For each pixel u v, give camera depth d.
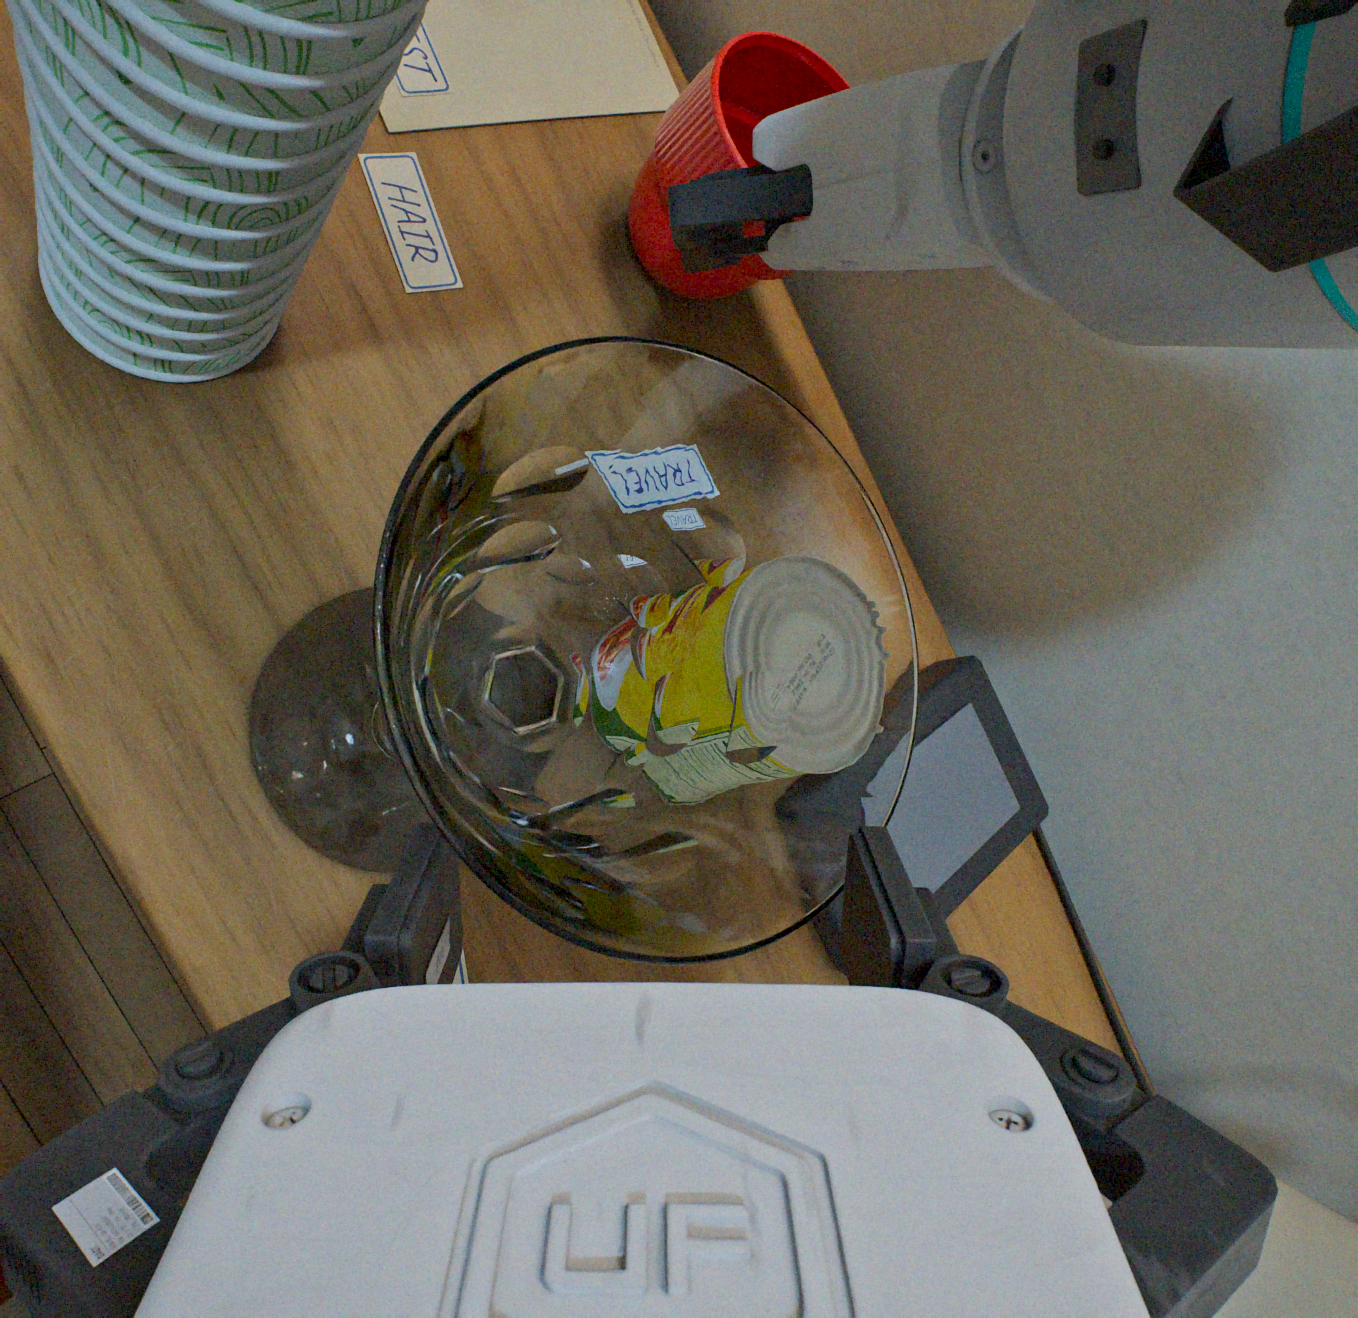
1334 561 0.387
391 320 0.377
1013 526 0.493
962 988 0.151
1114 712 0.498
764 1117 0.107
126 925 0.969
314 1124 0.105
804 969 0.434
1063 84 0.195
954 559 0.530
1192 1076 0.567
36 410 0.305
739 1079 0.112
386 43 0.207
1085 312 0.227
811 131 0.278
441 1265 0.089
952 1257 0.091
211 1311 0.085
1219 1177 0.125
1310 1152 0.526
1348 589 0.388
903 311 0.485
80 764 0.297
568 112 0.437
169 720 0.313
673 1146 0.104
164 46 0.186
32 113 0.242
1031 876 0.525
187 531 0.325
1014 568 0.504
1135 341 0.234
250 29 0.184
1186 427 0.409
